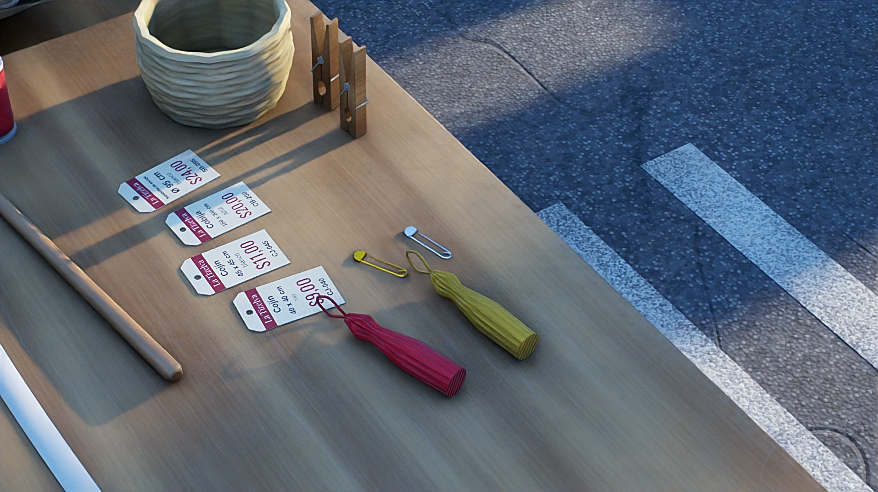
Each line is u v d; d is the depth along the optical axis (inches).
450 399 33.02
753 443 32.29
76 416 32.43
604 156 88.16
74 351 33.80
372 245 36.55
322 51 39.33
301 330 34.44
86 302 34.93
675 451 32.09
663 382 33.52
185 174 38.26
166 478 31.27
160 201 37.50
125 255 36.10
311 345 34.10
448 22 97.71
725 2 100.14
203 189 37.91
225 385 33.17
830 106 92.16
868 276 81.27
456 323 34.70
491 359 33.91
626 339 34.45
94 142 39.16
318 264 36.02
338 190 37.99
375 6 98.86
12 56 41.82
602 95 92.42
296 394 33.03
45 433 32.02
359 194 37.90
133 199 37.58
